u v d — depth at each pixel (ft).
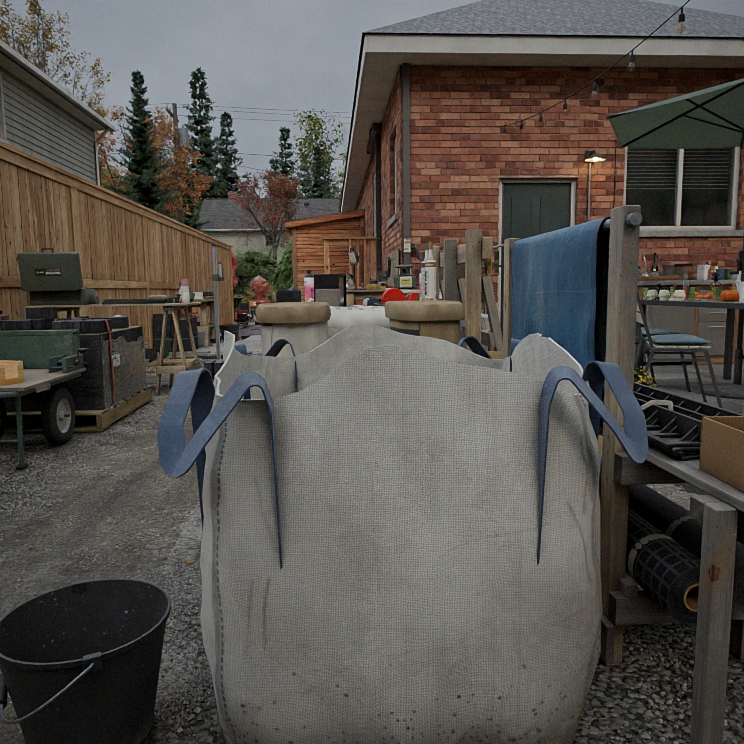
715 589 3.359
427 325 5.944
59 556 6.806
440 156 23.060
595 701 4.325
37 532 7.497
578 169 23.412
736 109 16.843
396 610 3.326
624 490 4.536
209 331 33.121
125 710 3.707
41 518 7.966
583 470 3.429
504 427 3.326
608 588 4.636
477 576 3.336
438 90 22.739
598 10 24.836
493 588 3.351
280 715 3.391
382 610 3.336
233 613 3.360
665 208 27.733
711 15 24.598
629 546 4.635
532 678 3.453
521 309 6.562
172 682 4.589
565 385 4.078
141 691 3.788
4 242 16.160
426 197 23.192
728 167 26.150
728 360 18.836
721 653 3.409
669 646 4.983
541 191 23.708
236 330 35.576
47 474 9.888
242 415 3.268
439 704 3.453
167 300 17.400
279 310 5.787
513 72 22.817
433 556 3.295
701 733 3.478
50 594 4.233
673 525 4.954
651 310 22.115
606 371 3.537
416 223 23.313
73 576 6.321
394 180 27.065
